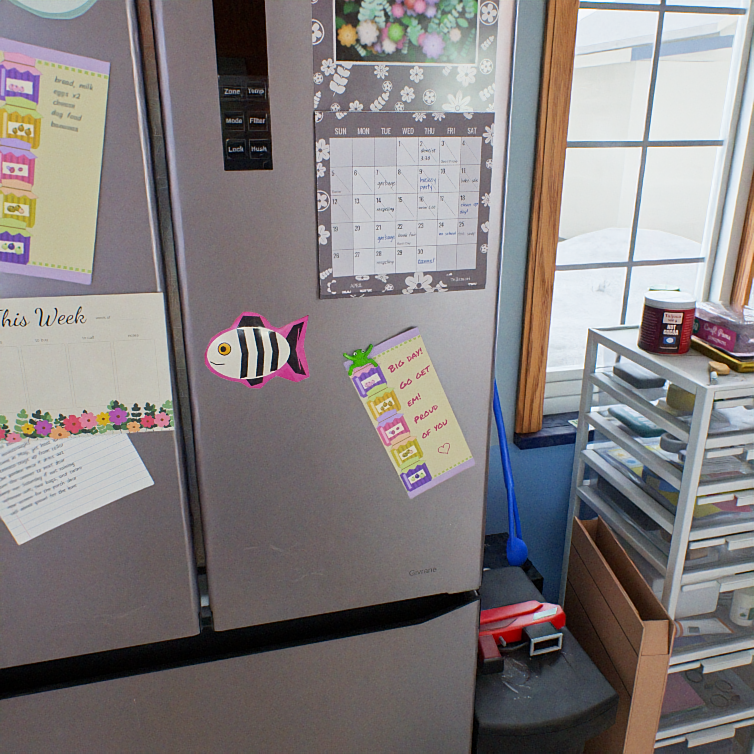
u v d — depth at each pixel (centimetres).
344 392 87.0
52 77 67.3
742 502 134.0
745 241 179.8
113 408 80.1
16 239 71.3
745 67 169.7
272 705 100.6
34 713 91.1
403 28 74.4
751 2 164.6
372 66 74.9
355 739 106.8
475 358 90.0
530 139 152.8
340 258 80.5
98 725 94.2
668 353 143.4
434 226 82.1
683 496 133.5
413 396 89.5
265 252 78.7
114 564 86.9
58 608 86.9
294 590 94.9
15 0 65.0
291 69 73.1
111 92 69.6
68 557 85.0
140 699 94.5
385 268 82.3
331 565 95.1
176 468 84.7
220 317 79.9
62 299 74.7
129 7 67.6
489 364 90.8
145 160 72.5
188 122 72.3
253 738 101.7
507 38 77.6
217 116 72.8
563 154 154.2
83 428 80.0
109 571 87.0
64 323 75.7
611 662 134.6
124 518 85.2
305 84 73.9
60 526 83.4
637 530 168.5
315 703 102.4
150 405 81.1
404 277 83.2
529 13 143.8
